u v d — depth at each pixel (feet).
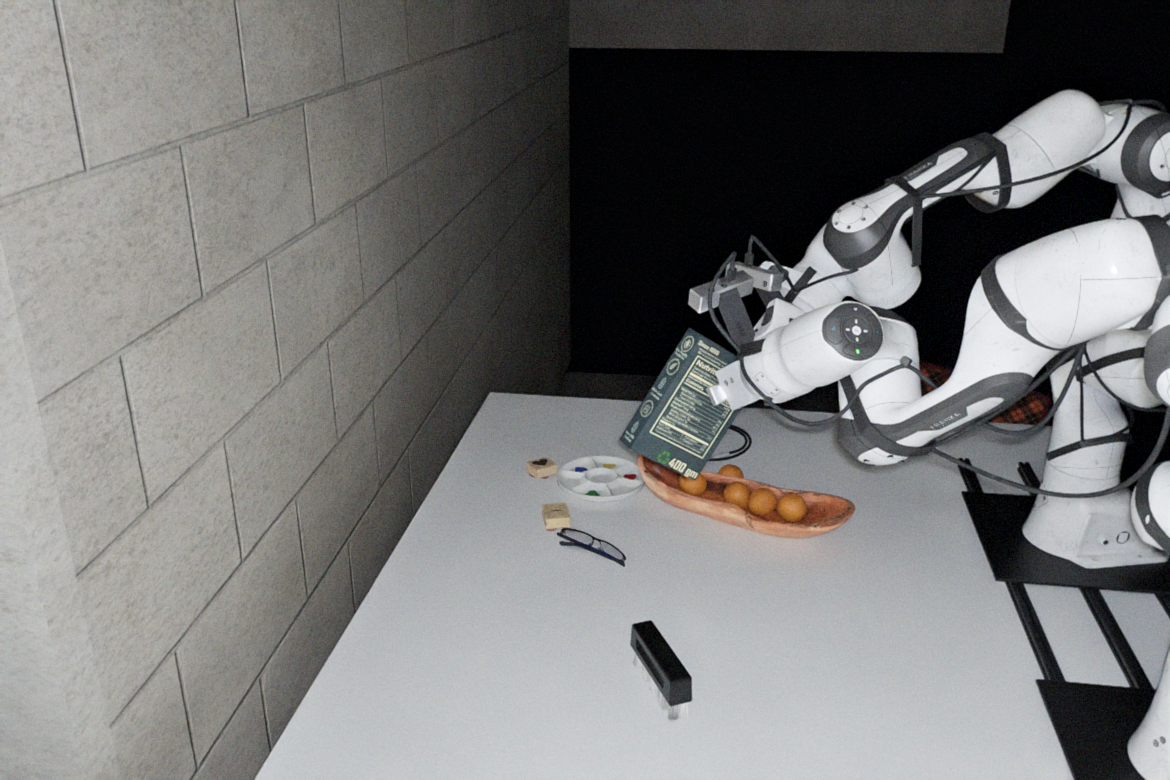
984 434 7.145
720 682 4.679
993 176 4.623
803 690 4.630
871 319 3.786
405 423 7.548
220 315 4.590
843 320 3.757
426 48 7.617
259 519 5.105
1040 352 3.359
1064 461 5.408
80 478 3.609
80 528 3.623
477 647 4.912
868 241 4.563
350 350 6.299
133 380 3.914
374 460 6.869
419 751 4.265
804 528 5.667
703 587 5.389
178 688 4.376
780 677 4.713
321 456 5.901
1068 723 4.308
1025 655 4.868
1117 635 4.924
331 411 6.026
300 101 5.357
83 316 3.580
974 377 3.479
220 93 4.490
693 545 5.776
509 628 5.053
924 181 4.607
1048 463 5.535
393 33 6.830
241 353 4.817
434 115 7.923
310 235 5.579
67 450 3.527
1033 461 6.761
